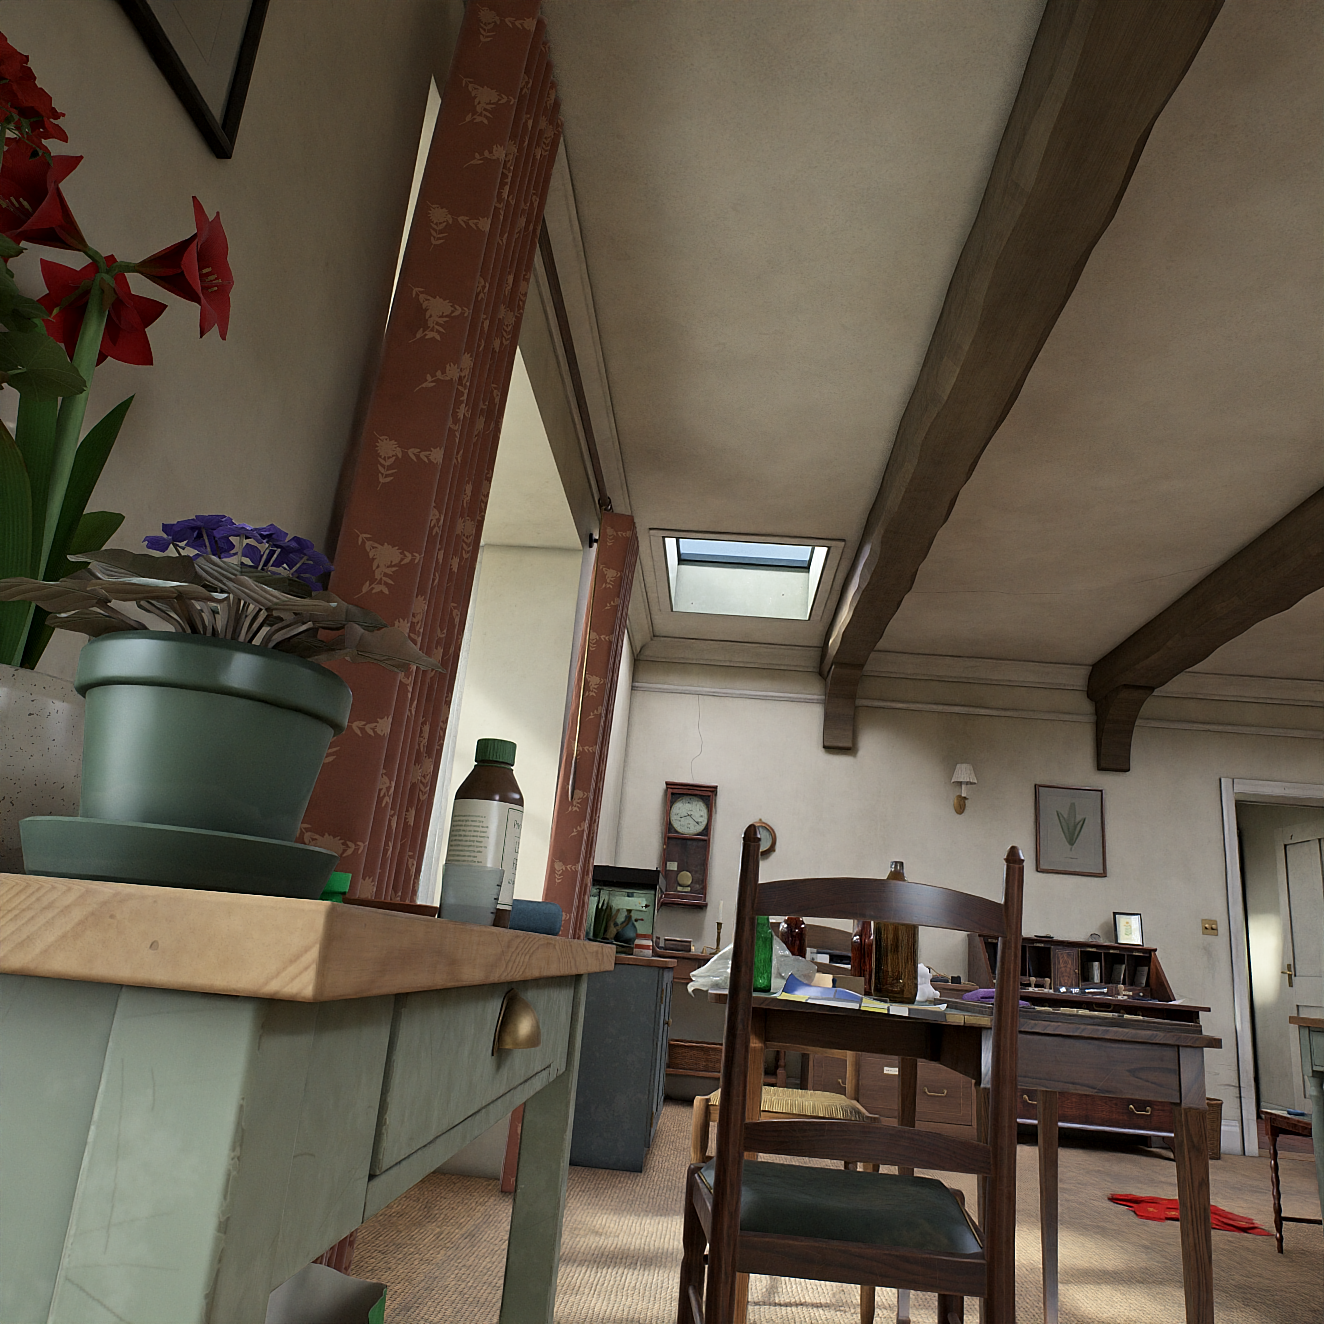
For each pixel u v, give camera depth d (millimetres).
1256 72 2203
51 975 294
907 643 6176
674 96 2398
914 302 3053
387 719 1426
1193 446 3707
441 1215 2960
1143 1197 4007
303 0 1362
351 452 1635
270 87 1289
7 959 295
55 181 739
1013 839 6125
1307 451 3673
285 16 1316
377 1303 852
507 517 3851
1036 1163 4739
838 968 2975
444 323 1595
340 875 921
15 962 295
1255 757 6193
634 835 6238
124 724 373
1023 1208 3748
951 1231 1349
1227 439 3641
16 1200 308
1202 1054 1714
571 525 3872
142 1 981
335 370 1550
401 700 1503
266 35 1270
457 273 1623
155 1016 313
